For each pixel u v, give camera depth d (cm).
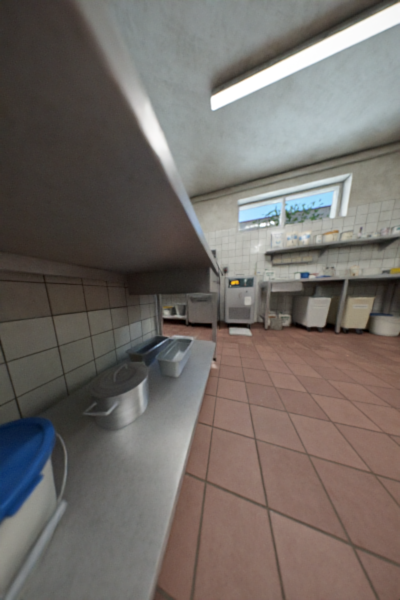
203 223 288.8
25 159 14.3
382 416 67.2
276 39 110.1
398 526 36.0
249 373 106.0
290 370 108.8
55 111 10.6
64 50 8.0
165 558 32.5
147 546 24.1
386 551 32.6
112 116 11.0
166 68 122.8
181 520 37.9
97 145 13.1
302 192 241.6
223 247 283.7
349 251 223.1
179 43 110.7
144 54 115.4
